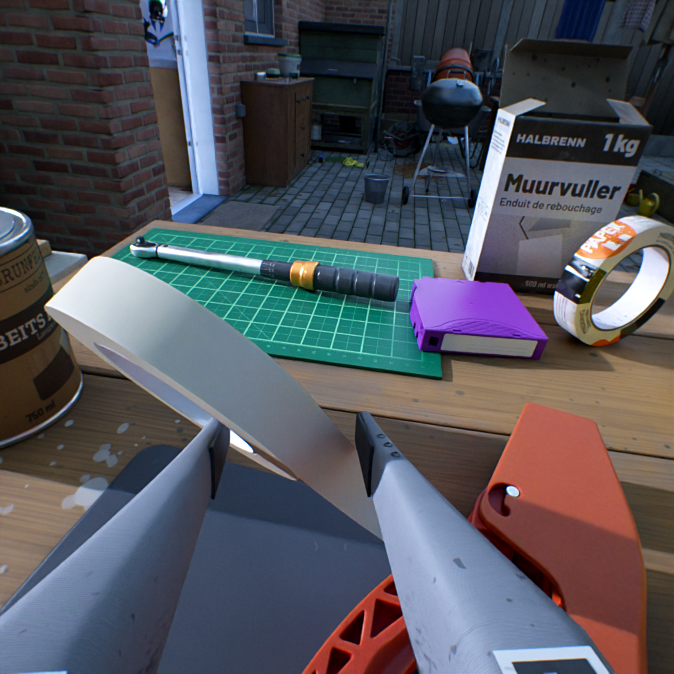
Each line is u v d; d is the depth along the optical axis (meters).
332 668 0.157
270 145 3.735
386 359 0.357
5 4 1.815
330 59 5.162
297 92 3.794
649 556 0.230
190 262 0.476
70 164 2.148
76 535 0.216
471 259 0.492
